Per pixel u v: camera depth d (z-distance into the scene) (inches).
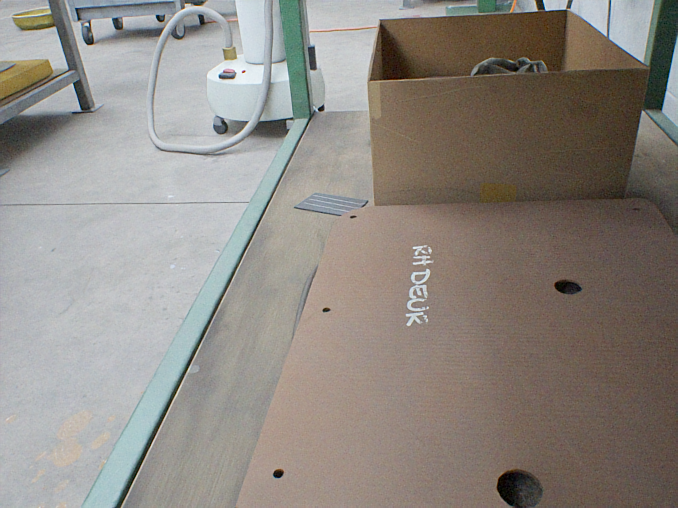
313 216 33.54
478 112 28.85
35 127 77.88
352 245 27.98
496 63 37.98
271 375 22.64
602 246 25.36
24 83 72.18
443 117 29.16
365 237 28.48
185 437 20.29
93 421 31.74
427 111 29.08
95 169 63.21
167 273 44.09
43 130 76.47
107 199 56.33
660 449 16.29
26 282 44.52
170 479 18.84
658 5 41.06
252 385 22.25
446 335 21.59
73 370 35.45
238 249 31.14
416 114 29.21
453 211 29.67
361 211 30.87
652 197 32.42
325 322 23.12
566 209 28.49
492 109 28.71
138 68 102.32
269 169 39.99
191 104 81.08
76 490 27.96
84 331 38.71
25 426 31.77
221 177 58.70
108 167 63.41
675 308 21.31
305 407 19.34
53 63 111.90
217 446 19.86
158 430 20.69
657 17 41.27
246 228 33.06
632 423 17.18
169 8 119.58
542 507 15.24
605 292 22.61
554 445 16.86
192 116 76.42
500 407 18.34
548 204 29.13
